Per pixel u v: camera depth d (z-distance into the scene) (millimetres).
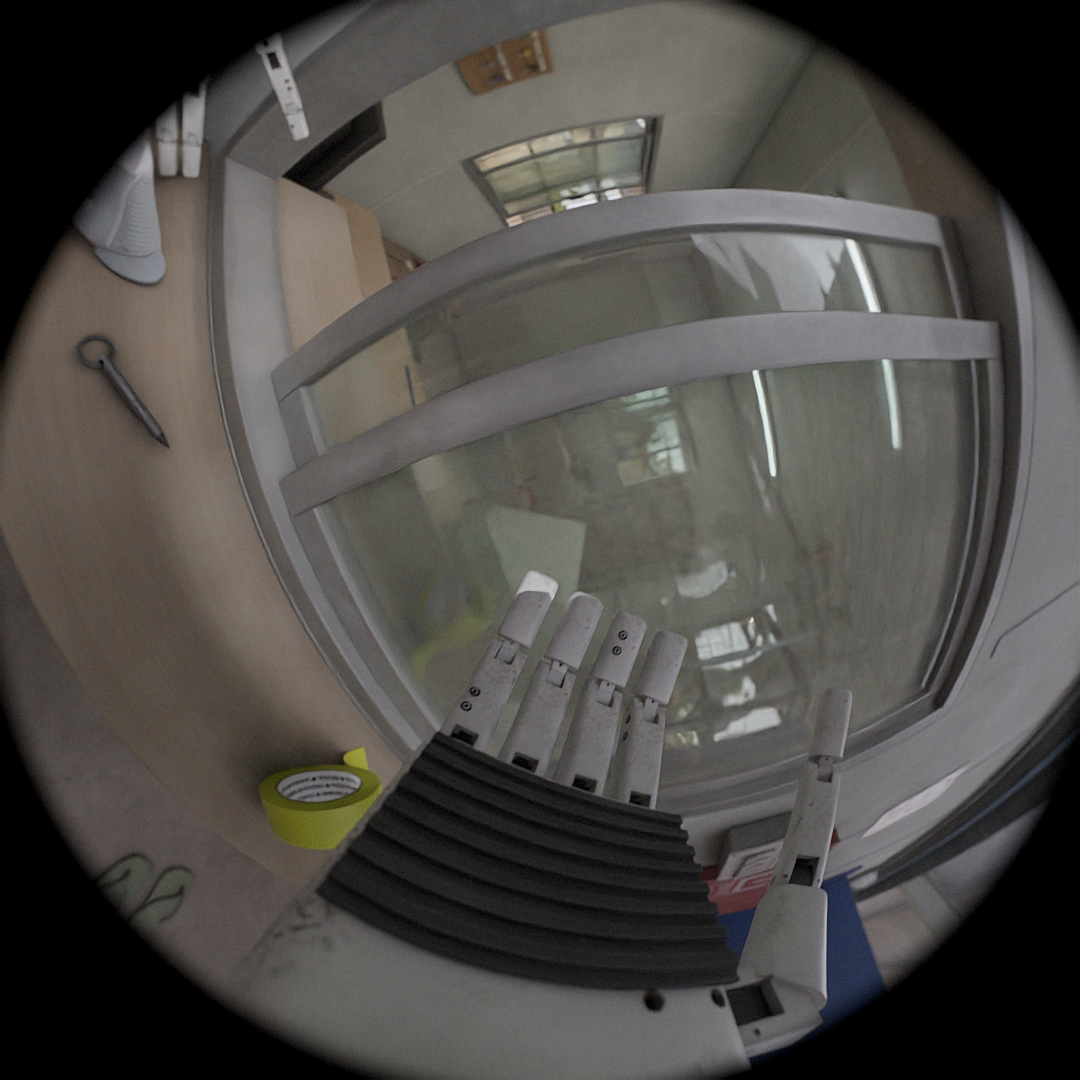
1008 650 134
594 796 73
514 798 64
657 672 126
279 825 116
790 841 55
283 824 117
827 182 538
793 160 602
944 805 304
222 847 389
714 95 448
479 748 90
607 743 103
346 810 142
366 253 676
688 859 53
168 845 245
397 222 1212
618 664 126
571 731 110
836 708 87
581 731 105
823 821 55
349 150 214
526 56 316
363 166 676
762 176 877
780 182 795
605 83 461
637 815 69
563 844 52
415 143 657
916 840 431
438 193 1082
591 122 711
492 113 591
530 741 97
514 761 93
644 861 50
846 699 87
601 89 495
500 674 114
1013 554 108
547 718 105
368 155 623
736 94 412
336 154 218
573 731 107
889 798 267
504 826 52
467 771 66
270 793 134
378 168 729
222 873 331
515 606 131
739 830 285
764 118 506
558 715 108
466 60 299
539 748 95
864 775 238
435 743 73
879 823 309
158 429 123
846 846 367
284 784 159
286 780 164
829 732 82
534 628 129
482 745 91
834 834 293
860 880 567
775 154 664
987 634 139
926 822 352
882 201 373
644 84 451
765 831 265
